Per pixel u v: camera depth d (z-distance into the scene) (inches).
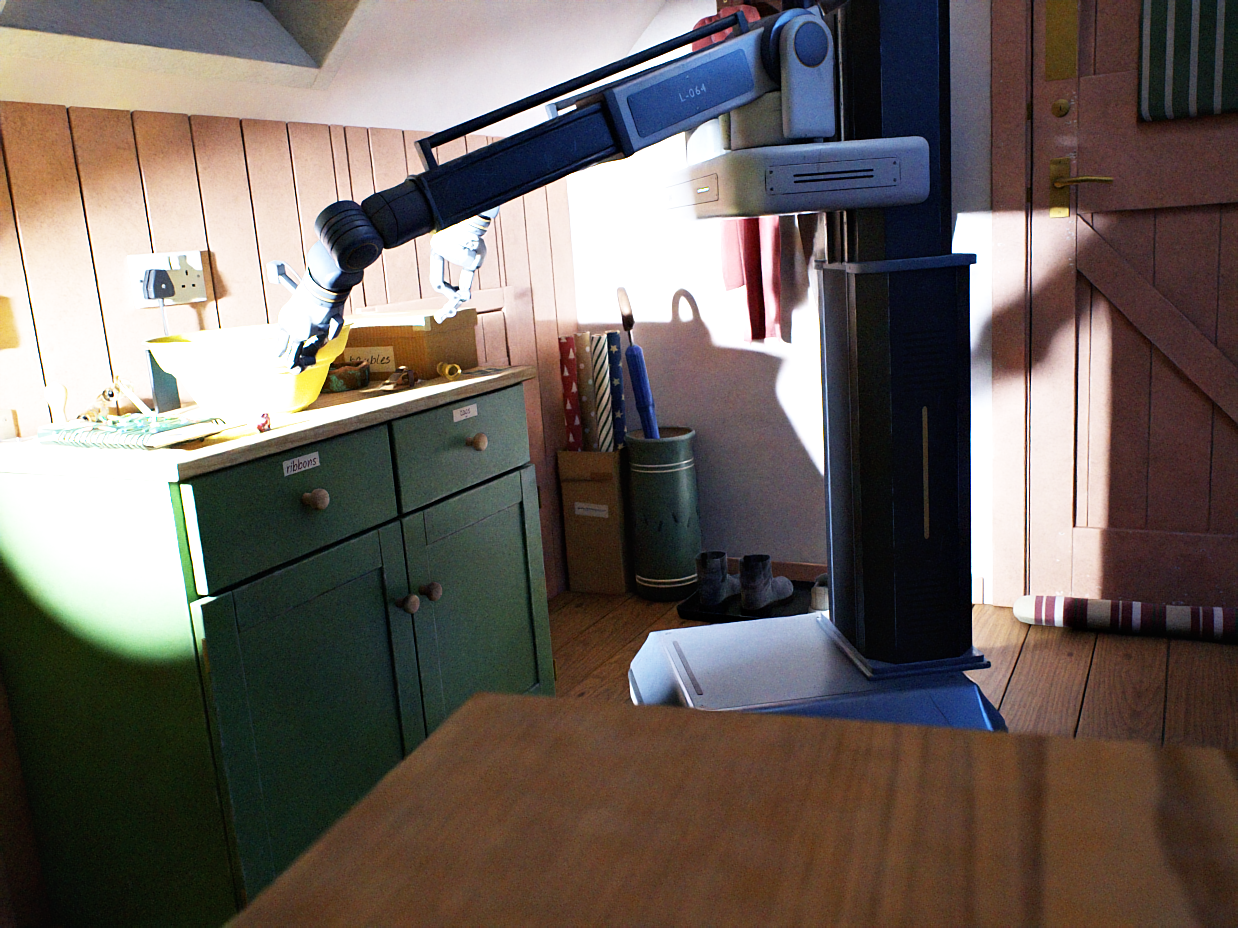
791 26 57.31
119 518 57.27
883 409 67.52
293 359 55.94
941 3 64.02
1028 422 105.46
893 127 64.77
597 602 120.62
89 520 58.48
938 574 69.73
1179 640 98.46
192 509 55.47
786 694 69.23
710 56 57.36
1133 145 96.41
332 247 51.02
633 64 57.00
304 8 81.79
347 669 66.40
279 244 84.60
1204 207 95.60
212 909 60.87
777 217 108.90
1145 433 101.71
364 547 67.06
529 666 84.99
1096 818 15.72
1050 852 14.96
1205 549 100.73
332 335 55.02
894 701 68.30
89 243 70.25
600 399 118.75
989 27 99.63
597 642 108.85
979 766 17.43
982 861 14.87
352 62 84.88
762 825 16.15
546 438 120.72
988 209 103.02
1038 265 102.12
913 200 58.52
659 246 119.49
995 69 99.52
